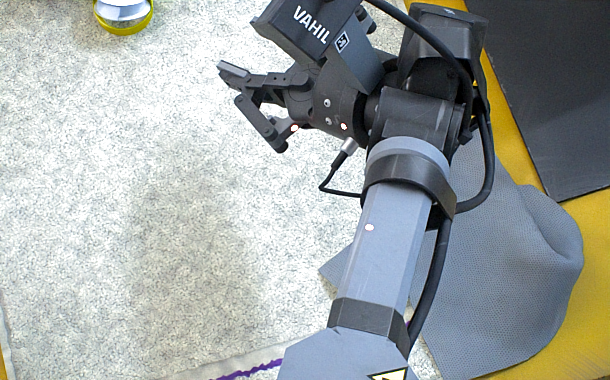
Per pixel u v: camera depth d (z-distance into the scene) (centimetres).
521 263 128.3
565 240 130.8
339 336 90.4
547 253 127.1
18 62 138.3
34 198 133.8
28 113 136.6
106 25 137.8
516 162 135.5
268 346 129.1
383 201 99.1
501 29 139.5
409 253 96.1
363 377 88.7
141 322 129.9
